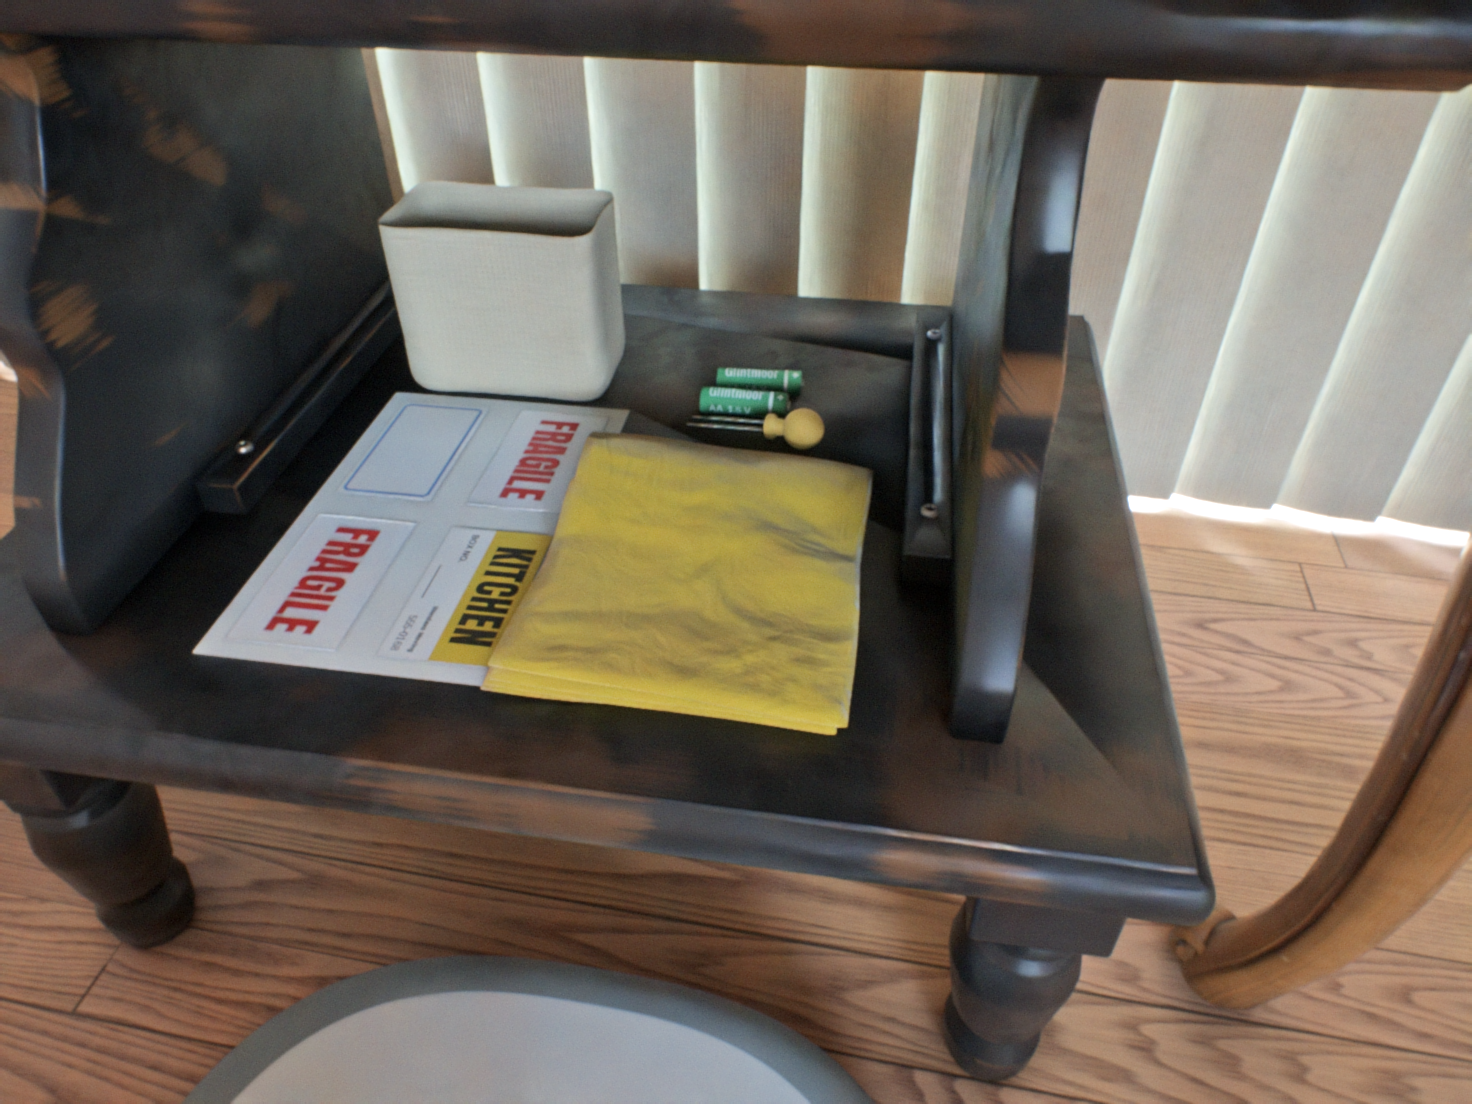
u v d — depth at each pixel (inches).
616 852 24.76
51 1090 20.59
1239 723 27.78
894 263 31.56
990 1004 18.11
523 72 30.21
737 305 27.49
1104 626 18.07
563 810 15.49
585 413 23.31
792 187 30.69
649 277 33.51
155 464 19.10
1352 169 27.57
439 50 10.02
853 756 15.89
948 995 20.75
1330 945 18.39
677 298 27.81
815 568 18.50
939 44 9.17
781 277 32.51
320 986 22.23
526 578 18.95
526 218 23.84
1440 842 15.88
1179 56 8.93
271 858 24.66
